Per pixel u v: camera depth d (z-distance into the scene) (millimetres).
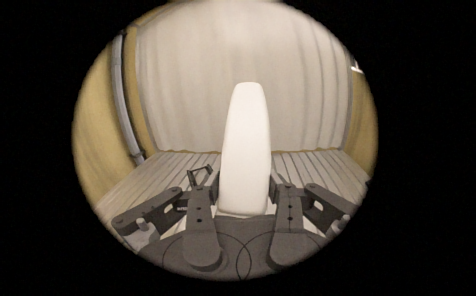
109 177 583
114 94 586
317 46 273
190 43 389
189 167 486
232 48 371
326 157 388
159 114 600
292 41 296
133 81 635
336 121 397
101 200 236
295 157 447
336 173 290
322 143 458
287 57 343
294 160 429
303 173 343
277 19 263
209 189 84
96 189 427
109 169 600
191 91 487
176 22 331
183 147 664
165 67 472
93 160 462
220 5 263
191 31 361
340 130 395
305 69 342
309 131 450
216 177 100
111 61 463
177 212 69
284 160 444
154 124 628
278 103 445
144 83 527
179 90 500
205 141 588
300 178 333
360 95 351
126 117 711
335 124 402
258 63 377
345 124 368
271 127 488
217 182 103
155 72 491
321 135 453
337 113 380
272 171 103
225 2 252
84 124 394
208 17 308
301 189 67
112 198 268
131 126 821
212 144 600
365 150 463
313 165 376
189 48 400
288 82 390
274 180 84
